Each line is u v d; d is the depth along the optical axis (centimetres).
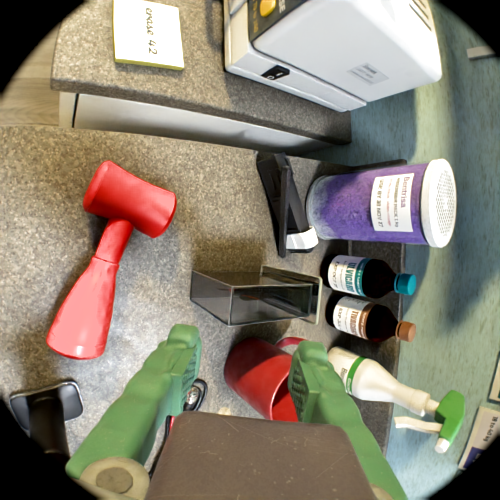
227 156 32.8
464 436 38.4
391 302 46.5
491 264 35.3
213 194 32.0
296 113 41.2
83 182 23.2
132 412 8.2
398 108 43.5
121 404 8.5
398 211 30.8
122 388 26.6
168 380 10.5
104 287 21.5
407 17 25.1
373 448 8.1
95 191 20.0
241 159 34.1
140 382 9.9
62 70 21.6
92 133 23.3
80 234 23.4
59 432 17.5
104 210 21.3
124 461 6.0
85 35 22.2
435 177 28.3
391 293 46.4
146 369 11.0
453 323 40.2
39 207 21.1
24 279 20.7
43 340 21.8
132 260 26.6
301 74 32.8
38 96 82.5
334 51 27.4
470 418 37.9
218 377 34.3
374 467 7.2
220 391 34.6
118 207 21.5
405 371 47.2
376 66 30.3
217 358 34.0
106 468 5.6
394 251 45.3
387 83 34.7
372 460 7.5
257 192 36.2
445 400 35.2
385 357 48.2
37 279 21.3
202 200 31.1
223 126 39.7
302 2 20.7
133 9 23.9
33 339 21.2
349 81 34.6
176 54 27.6
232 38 29.4
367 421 52.2
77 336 19.7
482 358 36.7
